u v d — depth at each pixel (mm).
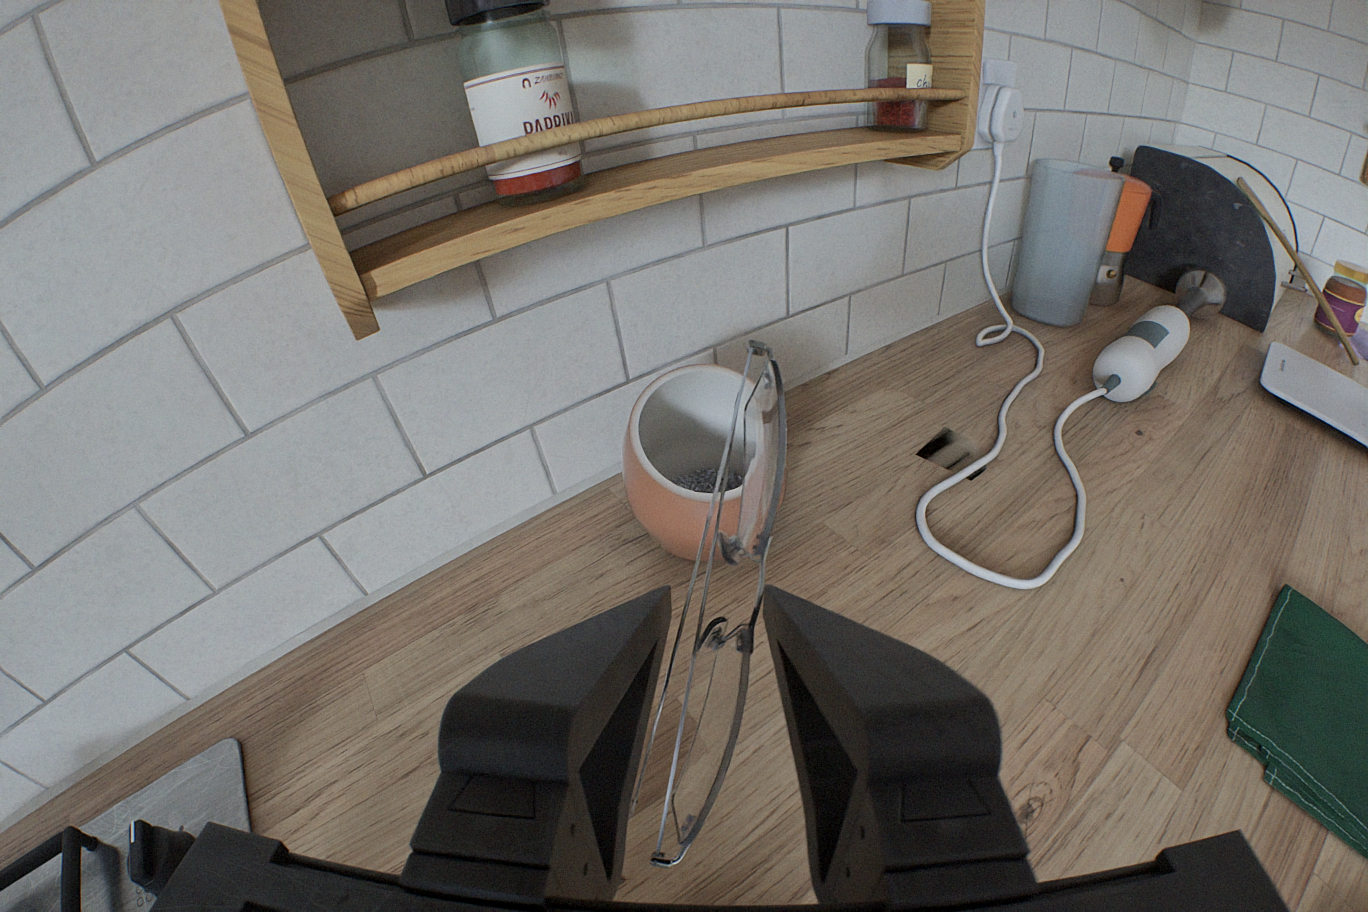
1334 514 293
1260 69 471
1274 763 191
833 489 369
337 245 168
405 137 209
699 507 293
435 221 235
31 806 238
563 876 66
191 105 147
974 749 67
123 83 124
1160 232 549
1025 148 458
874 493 362
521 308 297
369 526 318
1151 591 278
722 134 296
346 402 268
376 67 182
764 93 291
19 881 196
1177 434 375
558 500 391
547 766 70
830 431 415
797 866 212
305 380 248
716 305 375
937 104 310
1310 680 212
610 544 356
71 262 149
